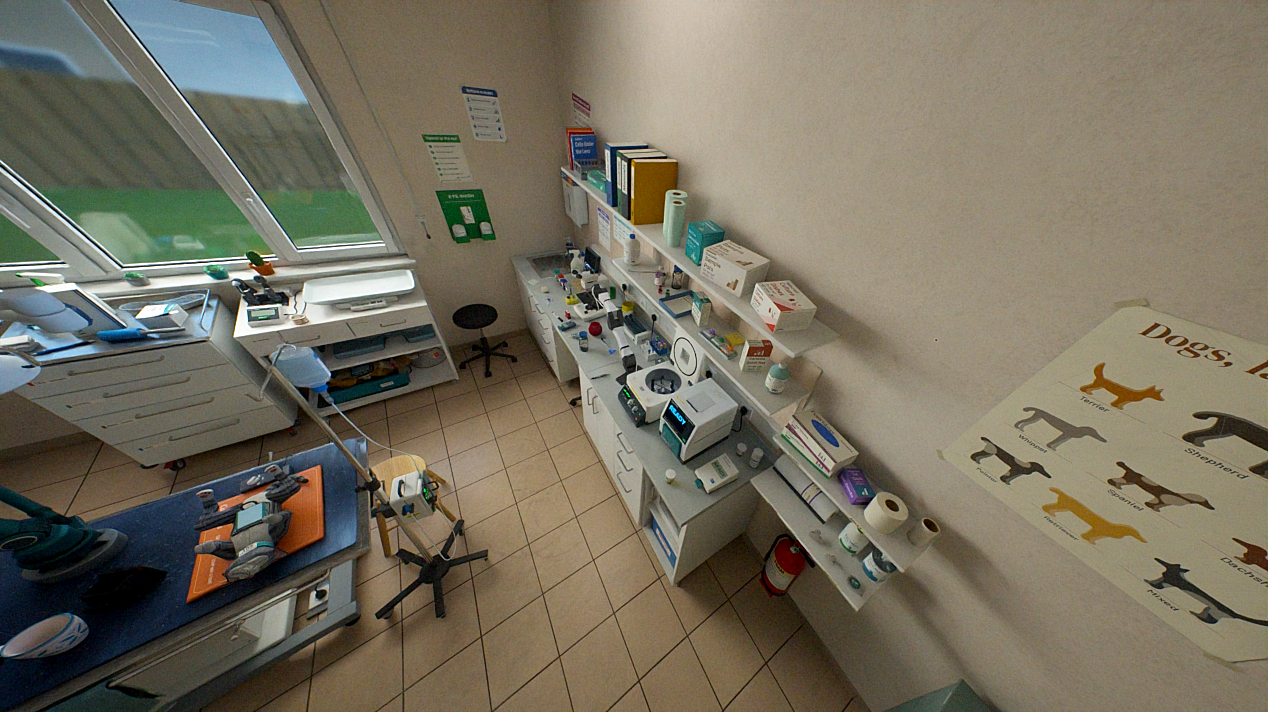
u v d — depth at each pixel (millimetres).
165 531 1714
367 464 1985
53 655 1463
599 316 2793
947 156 1011
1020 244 949
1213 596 927
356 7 2248
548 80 2820
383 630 2097
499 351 3705
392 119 2527
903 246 1145
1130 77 791
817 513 1692
